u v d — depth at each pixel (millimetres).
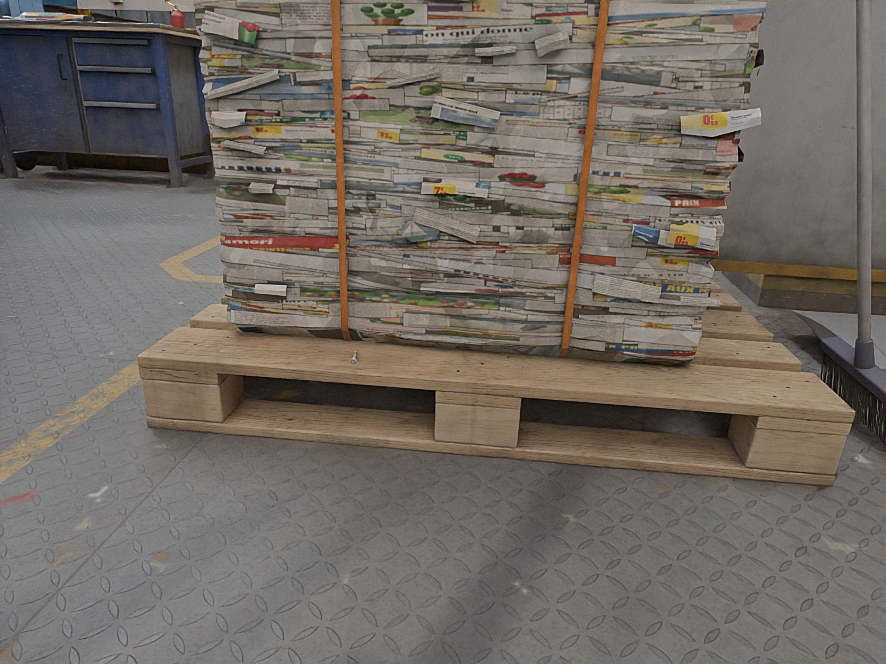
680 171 955
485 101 949
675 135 936
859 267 1130
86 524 857
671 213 982
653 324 1047
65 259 2102
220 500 917
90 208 2943
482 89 944
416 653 680
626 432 1105
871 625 740
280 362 1046
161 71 3367
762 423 977
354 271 1088
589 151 954
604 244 1012
